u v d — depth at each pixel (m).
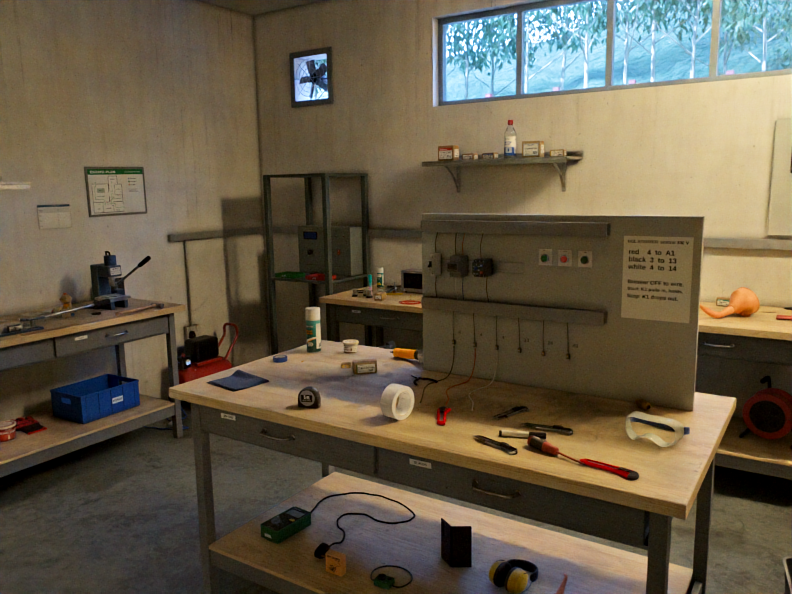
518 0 4.305
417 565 2.441
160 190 4.899
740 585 2.698
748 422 3.539
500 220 2.412
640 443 1.894
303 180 5.485
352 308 4.579
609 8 4.083
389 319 4.371
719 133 3.790
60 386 4.364
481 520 2.758
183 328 5.166
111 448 4.242
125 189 4.651
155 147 4.837
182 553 3.008
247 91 5.541
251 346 5.794
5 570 2.898
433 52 4.696
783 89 3.594
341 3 5.039
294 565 2.455
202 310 5.311
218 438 4.379
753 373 3.872
